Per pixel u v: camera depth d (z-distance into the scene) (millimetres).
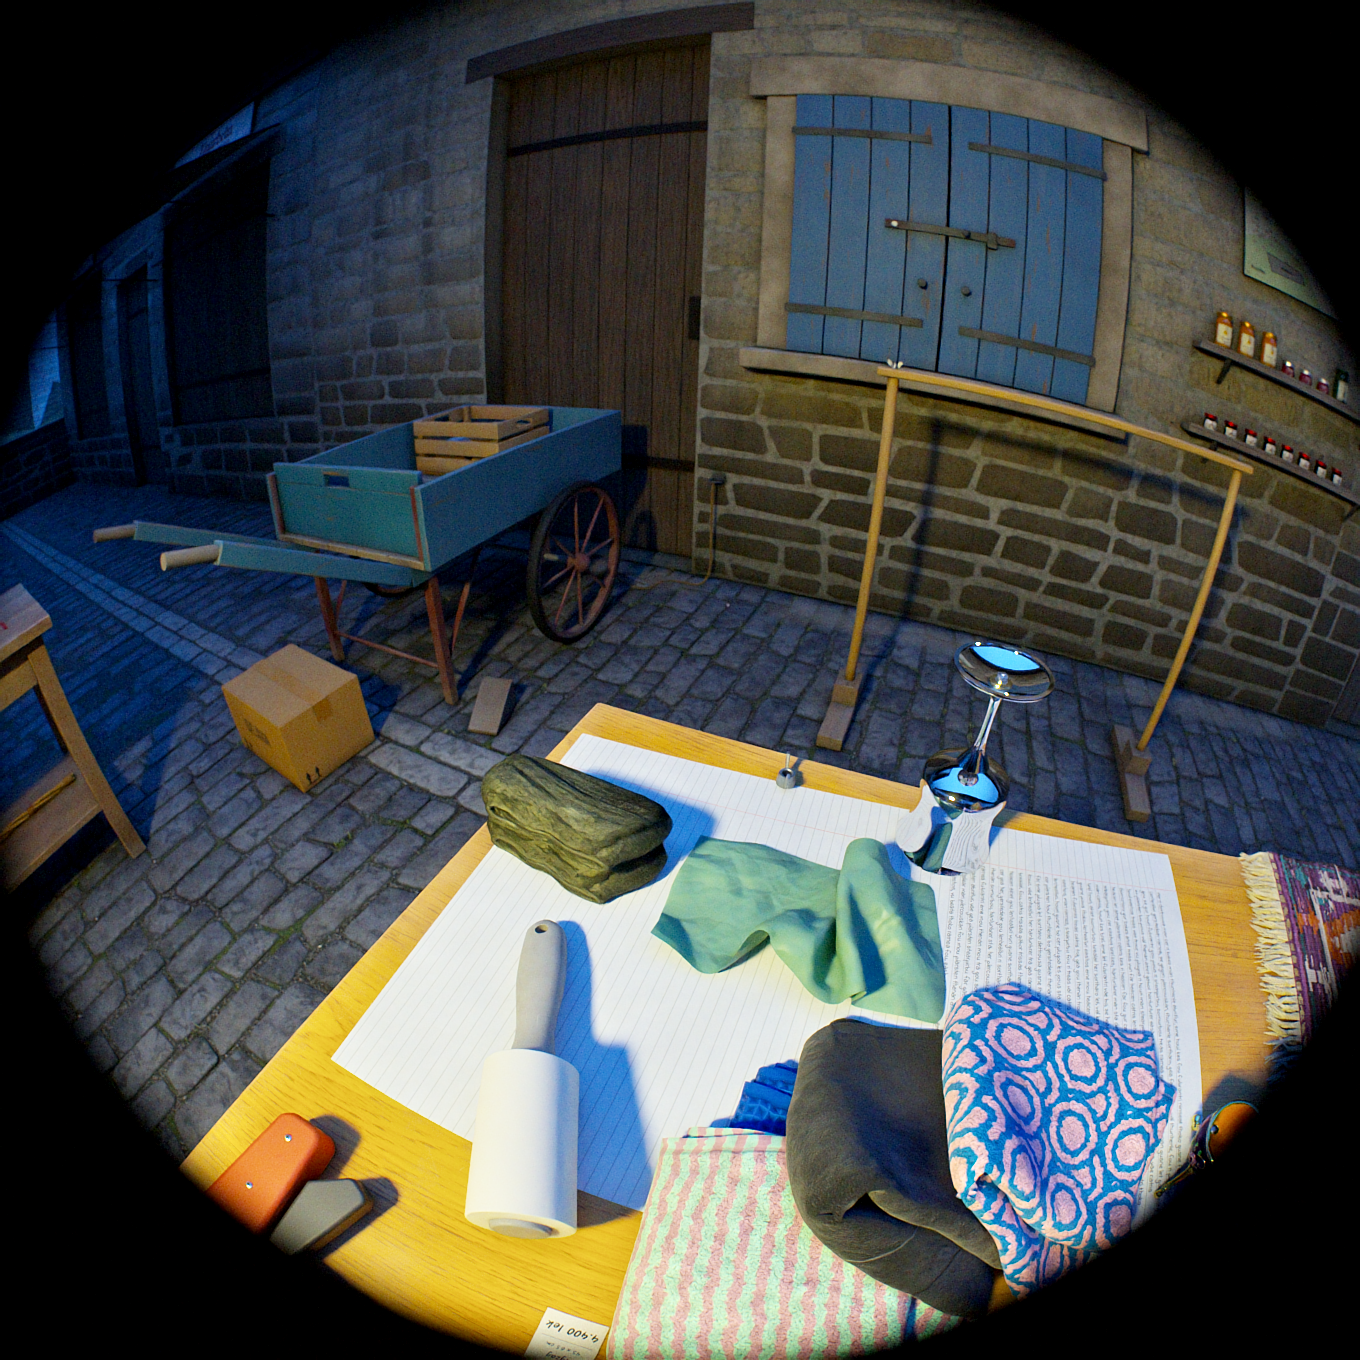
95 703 1696
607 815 421
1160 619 1979
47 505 4679
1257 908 372
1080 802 1541
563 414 2265
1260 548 1667
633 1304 170
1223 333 1354
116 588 2568
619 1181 256
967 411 1958
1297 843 1285
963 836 440
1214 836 1379
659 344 2388
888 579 2375
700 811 514
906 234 1668
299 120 2127
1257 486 1580
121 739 1554
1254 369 1356
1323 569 1551
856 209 1680
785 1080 302
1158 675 2074
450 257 2347
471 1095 293
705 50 1637
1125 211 1323
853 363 1924
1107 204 1339
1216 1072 260
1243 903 386
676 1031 345
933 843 453
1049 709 1927
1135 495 1831
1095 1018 327
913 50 1313
